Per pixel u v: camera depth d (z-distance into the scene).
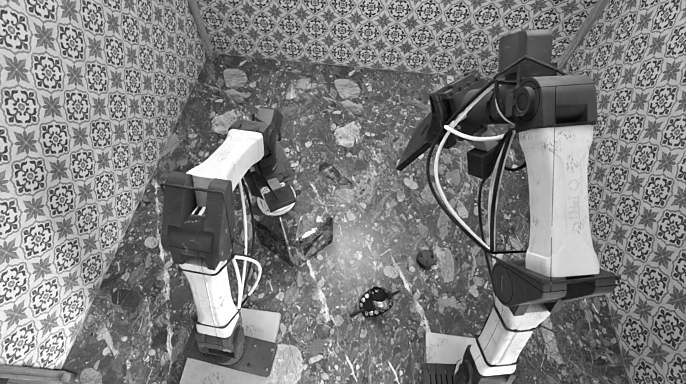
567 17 1.042
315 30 1.180
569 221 0.409
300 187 1.019
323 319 0.831
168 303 0.846
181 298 0.853
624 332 0.798
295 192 1.011
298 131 1.128
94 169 0.804
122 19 0.841
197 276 0.547
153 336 0.808
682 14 0.739
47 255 0.703
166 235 0.504
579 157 0.408
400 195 1.010
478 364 0.623
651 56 0.808
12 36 0.587
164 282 0.872
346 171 1.050
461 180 1.039
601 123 0.951
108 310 0.836
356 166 1.060
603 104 0.951
